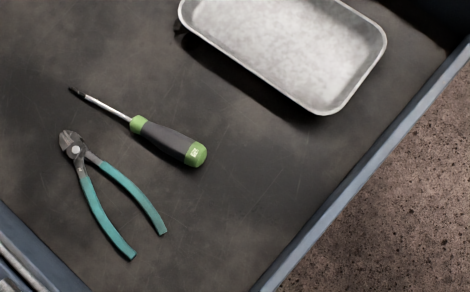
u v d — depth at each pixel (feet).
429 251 5.614
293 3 1.912
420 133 5.932
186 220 1.788
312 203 1.768
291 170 1.801
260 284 1.550
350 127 1.821
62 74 1.961
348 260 5.659
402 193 5.786
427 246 5.628
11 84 1.968
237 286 1.722
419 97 1.632
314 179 1.787
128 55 1.957
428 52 1.865
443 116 5.959
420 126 5.952
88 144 1.884
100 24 1.999
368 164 1.518
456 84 6.038
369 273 5.609
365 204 5.789
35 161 1.885
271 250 1.741
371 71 1.865
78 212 1.826
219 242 1.761
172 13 1.984
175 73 1.923
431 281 5.539
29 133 1.913
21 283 1.461
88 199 1.799
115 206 1.821
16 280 1.455
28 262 1.529
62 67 1.968
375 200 5.791
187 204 1.802
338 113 1.837
